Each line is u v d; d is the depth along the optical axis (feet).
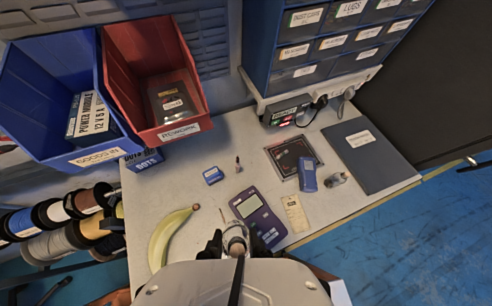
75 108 1.041
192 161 1.803
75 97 1.082
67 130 0.966
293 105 1.530
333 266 3.855
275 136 1.977
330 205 1.615
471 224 4.349
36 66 1.027
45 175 1.956
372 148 1.865
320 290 0.249
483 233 4.253
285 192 1.665
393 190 1.698
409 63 1.597
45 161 0.838
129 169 1.611
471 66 1.267
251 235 0.511
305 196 1.651
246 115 2.118
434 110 1.548
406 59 1.607
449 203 4.593
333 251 3.997
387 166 1.764
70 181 2.231
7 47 0.896
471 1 1.170
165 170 1.748
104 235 2.384
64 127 1.066
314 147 1.917
